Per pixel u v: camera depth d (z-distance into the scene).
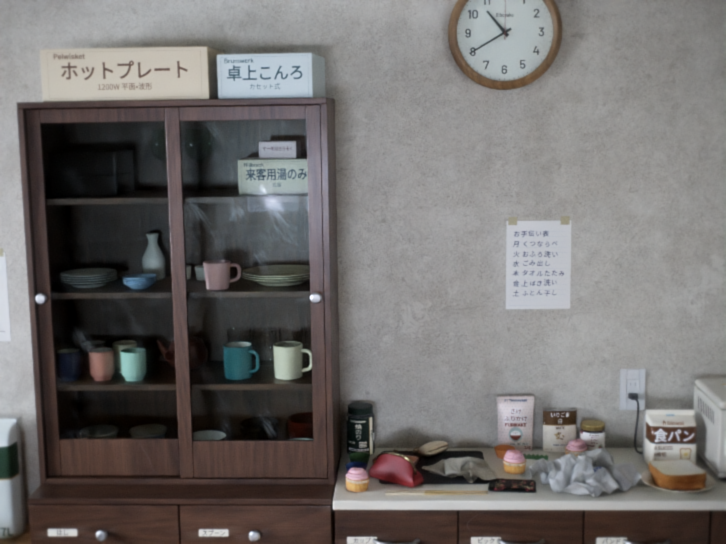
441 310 3.016
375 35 2.908
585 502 2.636
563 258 2.977
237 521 2.696
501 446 3.000
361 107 2.939
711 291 2.976
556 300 2.996
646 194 2.942
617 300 2.991
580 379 3.030
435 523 2.675
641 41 2.880
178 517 2.703
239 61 2.652
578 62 2.896
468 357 3.034
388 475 2.780
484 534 2.674
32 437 3.126
